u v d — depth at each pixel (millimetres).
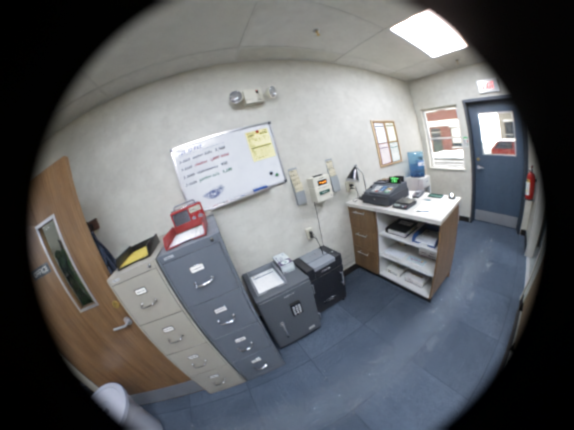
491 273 1238
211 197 1487
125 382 803
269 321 1368
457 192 2373
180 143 1286
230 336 1078
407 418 588
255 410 948
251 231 1706
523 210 1245
